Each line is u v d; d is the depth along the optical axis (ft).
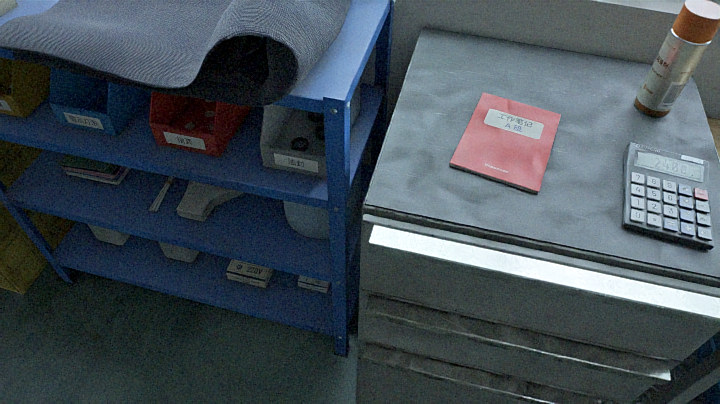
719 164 2.730
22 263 5.295
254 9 2.360
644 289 2.266
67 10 3.104
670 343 2.601
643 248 2.348
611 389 3.131
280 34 2.310
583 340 2.800
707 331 2.446
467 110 2.985
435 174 2.639
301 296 4.970
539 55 3.383
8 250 5.095
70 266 5.202
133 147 3.580
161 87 2.637
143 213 4.360
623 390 3.103
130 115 3.751
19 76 3.644
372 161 4.766
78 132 3.676
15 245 5.174
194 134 3.386
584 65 3.319
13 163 4.945
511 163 2.670
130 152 3.547
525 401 3.311
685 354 2.642
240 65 2.742
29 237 4.908
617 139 2.845
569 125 2.916
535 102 3.049
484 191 2.567
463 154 2.707
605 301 2.290
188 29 2.996
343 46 2.996
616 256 2.320
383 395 4.180
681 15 2.588
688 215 2.402
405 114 2.951
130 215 4.343
